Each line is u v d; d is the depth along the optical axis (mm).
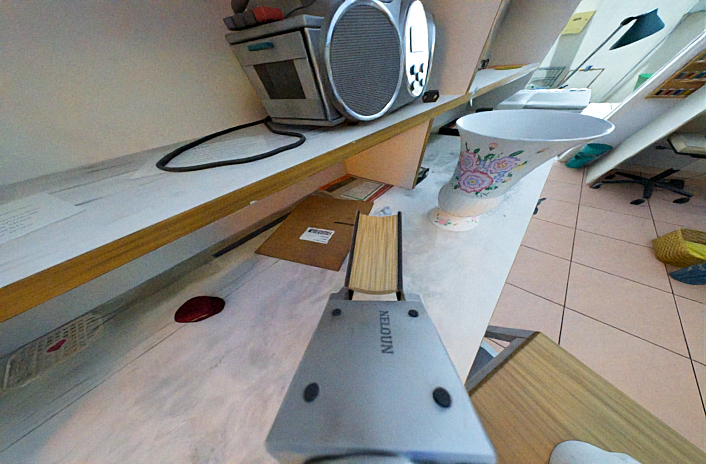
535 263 995
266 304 273
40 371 228
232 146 209
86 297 275
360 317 95
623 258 976
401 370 65
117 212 120
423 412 53
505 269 286
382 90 193
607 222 1174
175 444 175
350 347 76
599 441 261
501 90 902
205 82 232
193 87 227
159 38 189
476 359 534
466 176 244
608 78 3065
